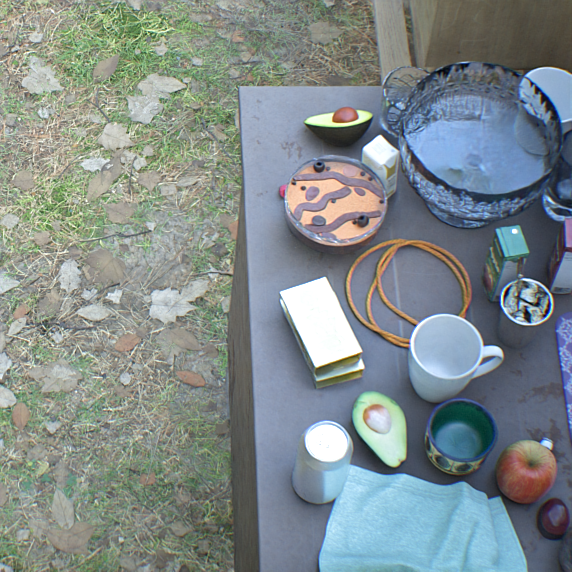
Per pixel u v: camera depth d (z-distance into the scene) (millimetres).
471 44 2604
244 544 2522
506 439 2109
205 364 3153
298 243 2290
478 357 2073
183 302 3230
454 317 2099
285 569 2023
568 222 2152
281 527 2055
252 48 3579
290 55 3565
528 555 2016
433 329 2123
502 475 2032
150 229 3330
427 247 2272
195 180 3390
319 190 2258
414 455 2103
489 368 2122
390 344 2196
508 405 2136
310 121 2375
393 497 2058
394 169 2262
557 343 2185
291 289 2195
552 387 2148
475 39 2593
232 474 2838
